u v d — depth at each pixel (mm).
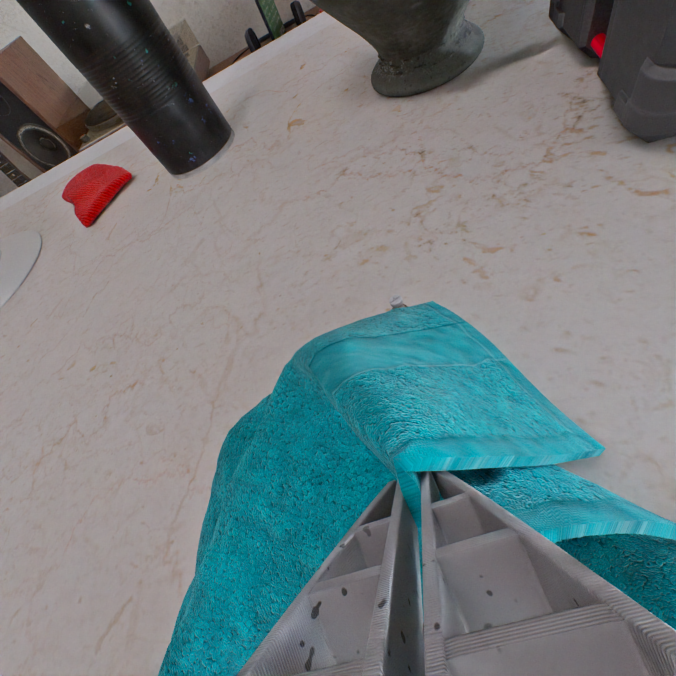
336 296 239
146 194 443
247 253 301
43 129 1057
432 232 236
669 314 159
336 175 309
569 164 222
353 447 147
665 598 111
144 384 267
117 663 173
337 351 139
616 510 89
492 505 53
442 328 169
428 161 273
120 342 306
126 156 543
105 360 301
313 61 456
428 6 261
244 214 333
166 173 452
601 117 231
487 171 245
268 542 144
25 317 398
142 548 199
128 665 171
